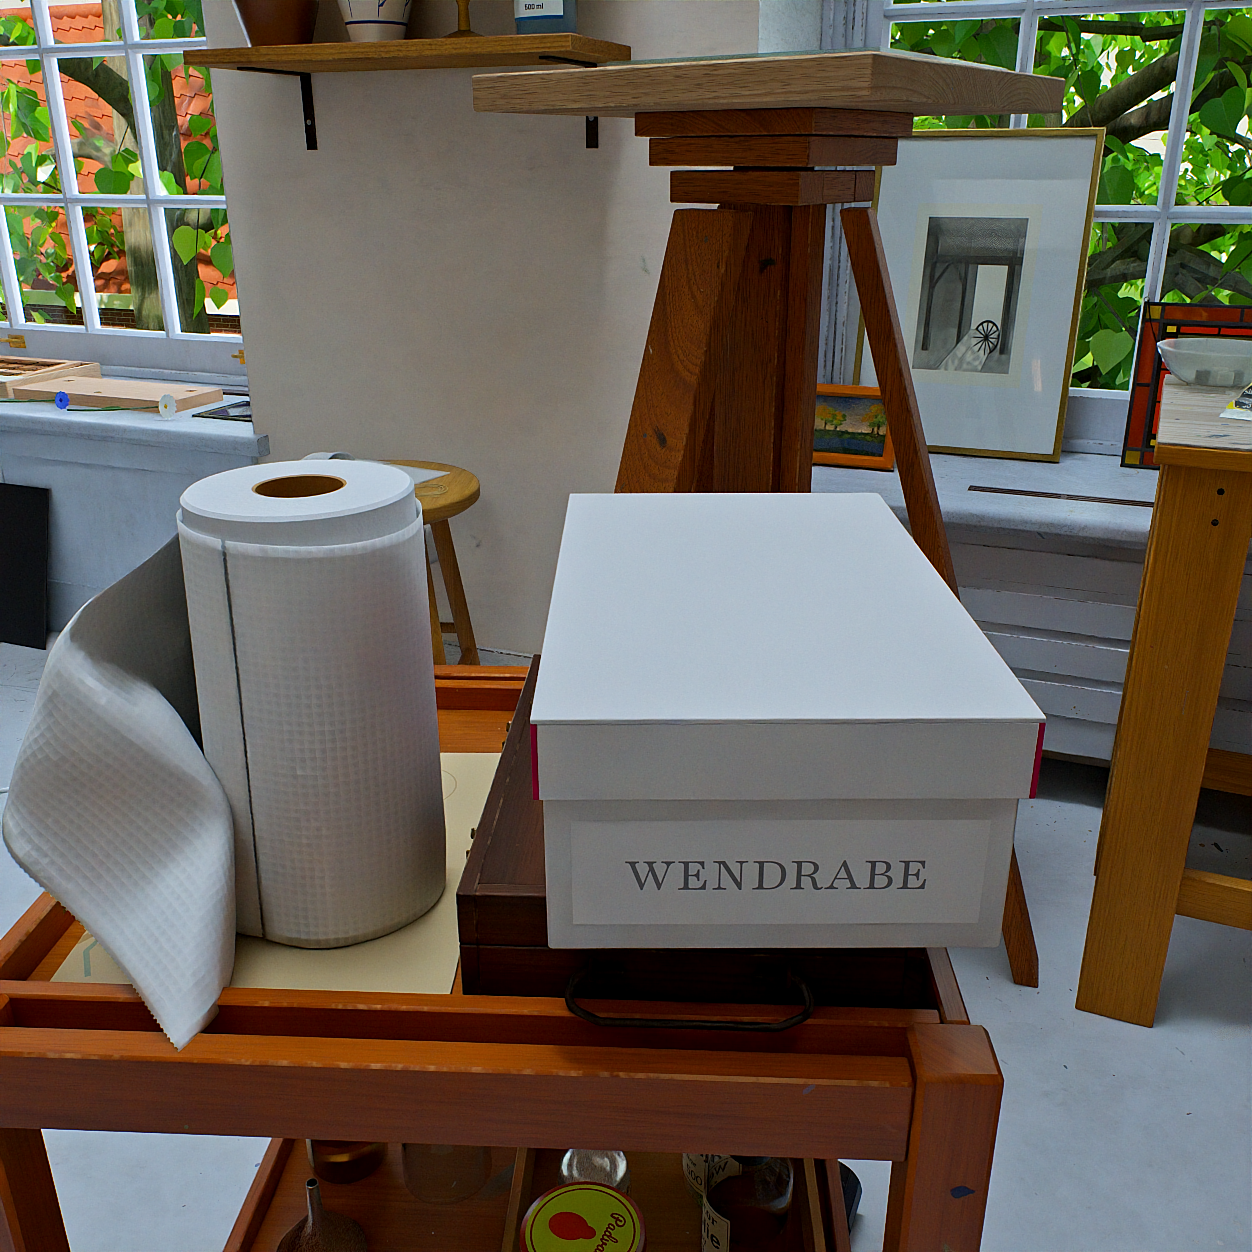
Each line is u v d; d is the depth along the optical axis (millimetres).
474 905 539
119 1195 1106
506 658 2027
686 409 1136
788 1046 535
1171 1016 1333
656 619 552
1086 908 1526
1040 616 1671
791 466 1247
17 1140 549
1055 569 1641
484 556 1991
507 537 1961
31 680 2203
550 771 463
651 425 1170
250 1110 520
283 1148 973
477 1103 512
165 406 2188
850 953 538
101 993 547
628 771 463
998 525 1620
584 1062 509
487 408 1892
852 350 2032
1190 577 1136
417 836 609
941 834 478
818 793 467
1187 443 1088
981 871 484
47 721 539
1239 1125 1183
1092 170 1780
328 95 1809
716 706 465
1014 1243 1055
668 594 584
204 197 2428
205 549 534
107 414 2242
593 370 1801
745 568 621
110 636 569
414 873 614
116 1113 525
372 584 542
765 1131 510
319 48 1573
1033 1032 1310
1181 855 1233
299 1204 940
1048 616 1667
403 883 609
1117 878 1270
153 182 2467
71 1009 548
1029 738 458
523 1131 517
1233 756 1511
